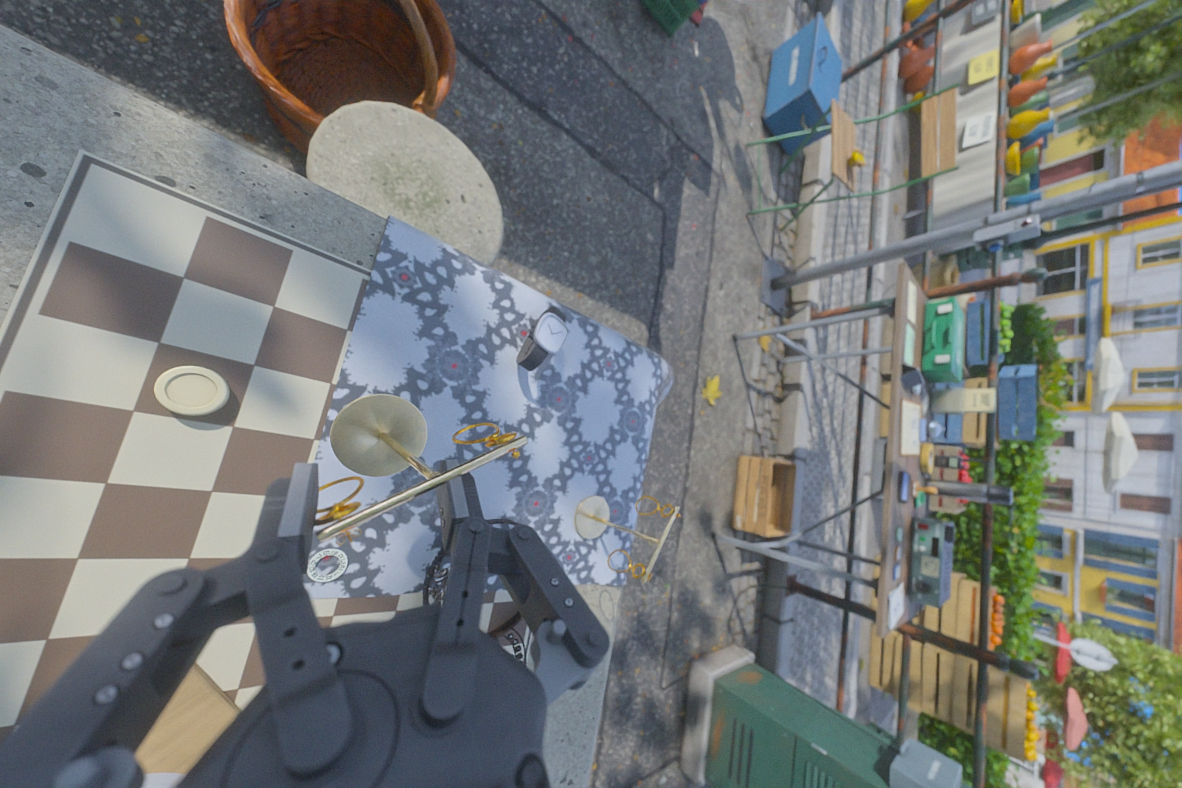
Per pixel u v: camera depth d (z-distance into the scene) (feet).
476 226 2.280
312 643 0.307
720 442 6.421
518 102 3.982
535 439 1.455
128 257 0.819
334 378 1.053
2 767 0.220
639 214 5.136
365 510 0.465
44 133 0.750
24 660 0.742
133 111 0.822
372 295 1.106
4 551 0.726
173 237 0.860
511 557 0.484
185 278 0.872
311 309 1.019
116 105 0.807
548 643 0.415
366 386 1.099
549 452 1.494
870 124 10.040
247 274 0.938
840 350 8.852
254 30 2.355
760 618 7.370
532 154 4.094
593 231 4.637
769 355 7.519
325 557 1.042
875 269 10.441
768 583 7.425
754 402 7.123
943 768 4.158
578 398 1.583
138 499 0.831
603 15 4.700
